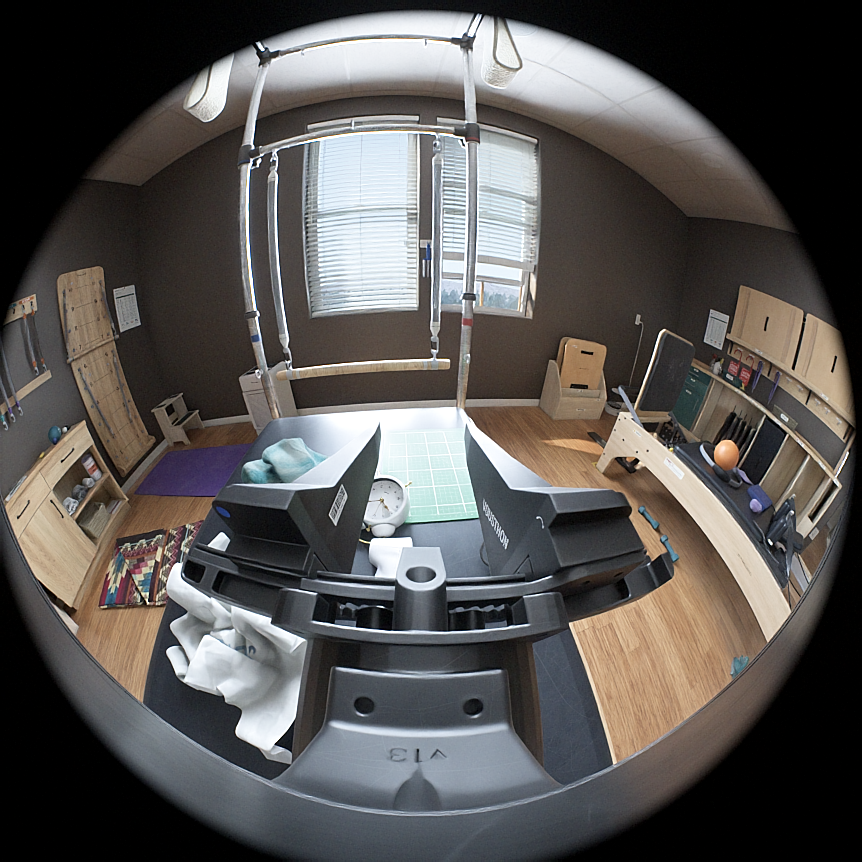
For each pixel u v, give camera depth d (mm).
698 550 801
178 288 1167
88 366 621
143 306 1102
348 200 1163
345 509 85
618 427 1270
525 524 65
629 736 232
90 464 643
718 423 1420
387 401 2136
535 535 58
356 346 1817
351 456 91
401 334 1806
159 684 97
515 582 61
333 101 486
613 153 659
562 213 1223
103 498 823
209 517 374
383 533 352
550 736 122
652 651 489
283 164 817
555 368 1947
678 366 961
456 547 361
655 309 1695
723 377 1144
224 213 932
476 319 1786
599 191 1019
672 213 914
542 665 203
